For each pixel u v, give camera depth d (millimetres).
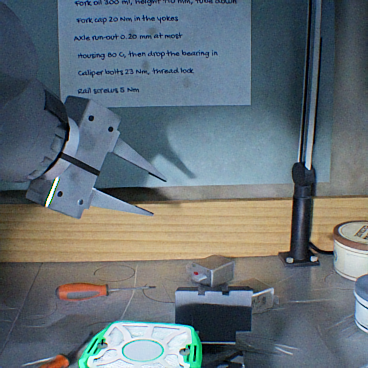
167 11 767
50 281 786
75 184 521
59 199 510
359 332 622
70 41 769
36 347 600
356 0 813
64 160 490
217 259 794
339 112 860
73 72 782
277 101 813
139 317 679
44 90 454
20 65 373
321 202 864
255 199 864
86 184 532
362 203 870
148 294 746
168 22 772
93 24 765
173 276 807
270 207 861
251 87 805
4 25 363
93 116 516
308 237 839
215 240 869
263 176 843
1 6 375
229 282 782
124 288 736
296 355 580
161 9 766
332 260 853
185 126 815
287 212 865
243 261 861
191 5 767
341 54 835
